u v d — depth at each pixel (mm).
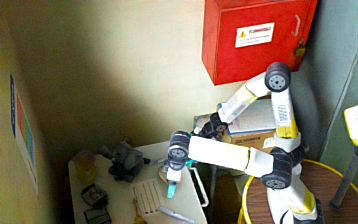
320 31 2157
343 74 2035
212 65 2114
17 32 1917
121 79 2251
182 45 2200
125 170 2201
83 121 2389
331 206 2088
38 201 1799
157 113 2495
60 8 1889
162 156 2366
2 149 1302
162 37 2133
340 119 2185
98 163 2331
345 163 2496
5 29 1786
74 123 2382
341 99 2091
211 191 2462
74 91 2226
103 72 2189
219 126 2020
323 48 2158
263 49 2068
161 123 2562
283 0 1916
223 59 2047
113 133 2516
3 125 1381
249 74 2161
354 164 1857
